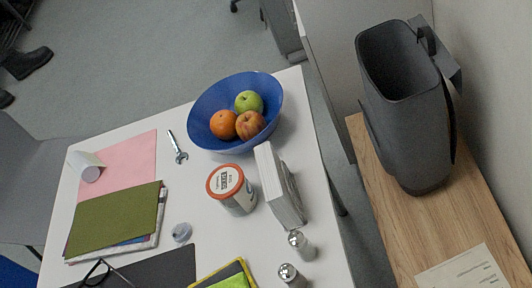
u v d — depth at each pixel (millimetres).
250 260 850
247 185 884
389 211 1214
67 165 1051
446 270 1098
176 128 1092
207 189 847
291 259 846
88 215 923
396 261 1124
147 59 2496
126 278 801
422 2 1284
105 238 882
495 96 1018
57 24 2915
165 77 2367
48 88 2443
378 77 1210
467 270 1093
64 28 2864
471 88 1196
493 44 914
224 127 988
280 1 2051
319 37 1253
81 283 789
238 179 857
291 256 850
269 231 887
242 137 987
